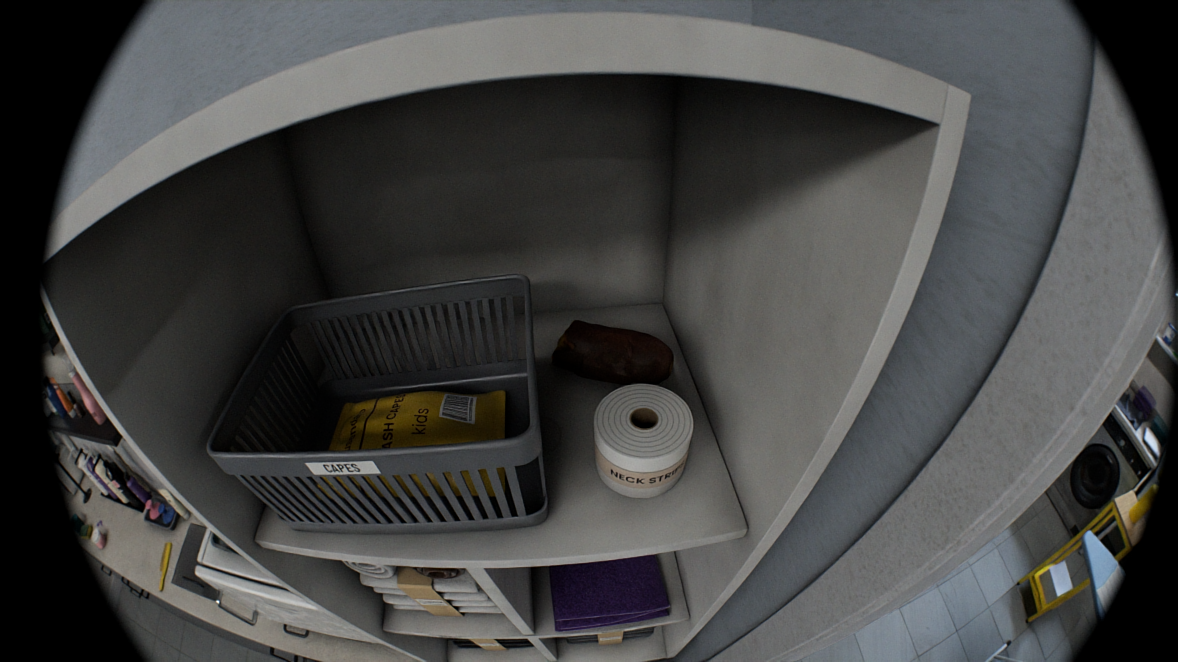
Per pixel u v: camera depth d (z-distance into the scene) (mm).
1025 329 143
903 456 259
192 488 221
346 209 469
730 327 371
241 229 327
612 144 477
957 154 121
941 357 222
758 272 304
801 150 221
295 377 385
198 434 245
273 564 308
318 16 313
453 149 452
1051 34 78
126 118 263
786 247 258
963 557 240
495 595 386
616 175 503
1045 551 1312
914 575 219
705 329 442
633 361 453
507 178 486
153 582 582
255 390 309
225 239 300
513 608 423
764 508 310
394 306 416
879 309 173
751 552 334
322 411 432
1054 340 122
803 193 228
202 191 254
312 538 307
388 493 274
